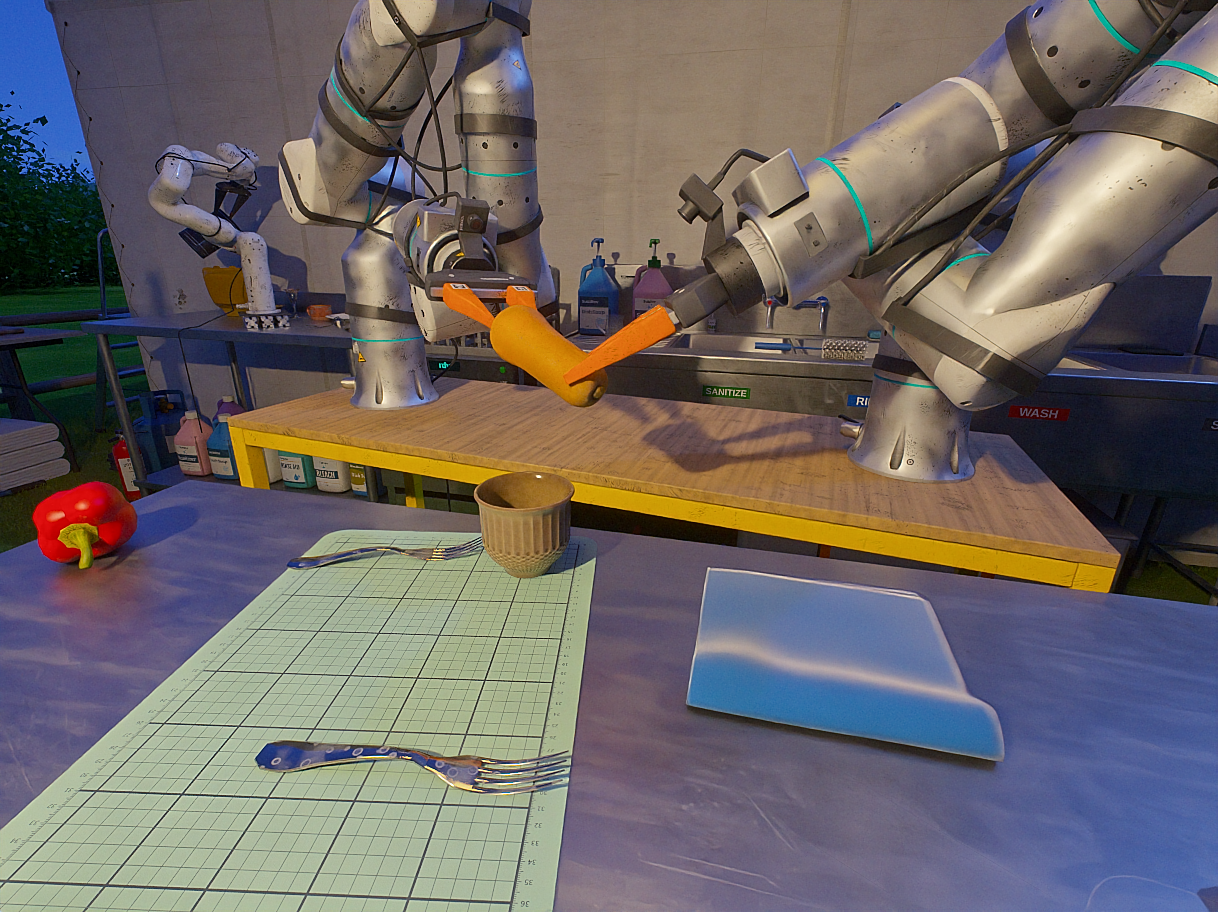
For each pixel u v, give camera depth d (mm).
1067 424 1616
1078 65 474
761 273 472
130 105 2793
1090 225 397
